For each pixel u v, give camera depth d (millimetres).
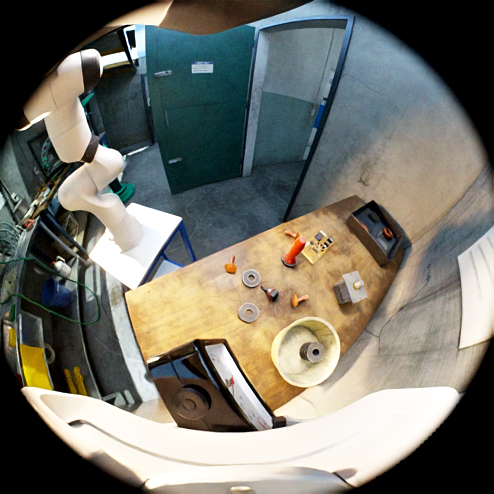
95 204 319
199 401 53
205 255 1451
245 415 56
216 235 1585
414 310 225
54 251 974
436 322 123
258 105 1305
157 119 1000
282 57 872
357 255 551
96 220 1561
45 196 617
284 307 424
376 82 288
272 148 2242
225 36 460
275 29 381
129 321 1025
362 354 274
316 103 1672
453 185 223
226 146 1662
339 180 938
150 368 65
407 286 349
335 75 444
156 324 359
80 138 162
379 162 602
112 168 314
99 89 1195
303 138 2302
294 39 606
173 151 1389
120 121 2340
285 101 1526
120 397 619
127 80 1492
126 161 2489
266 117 1685
